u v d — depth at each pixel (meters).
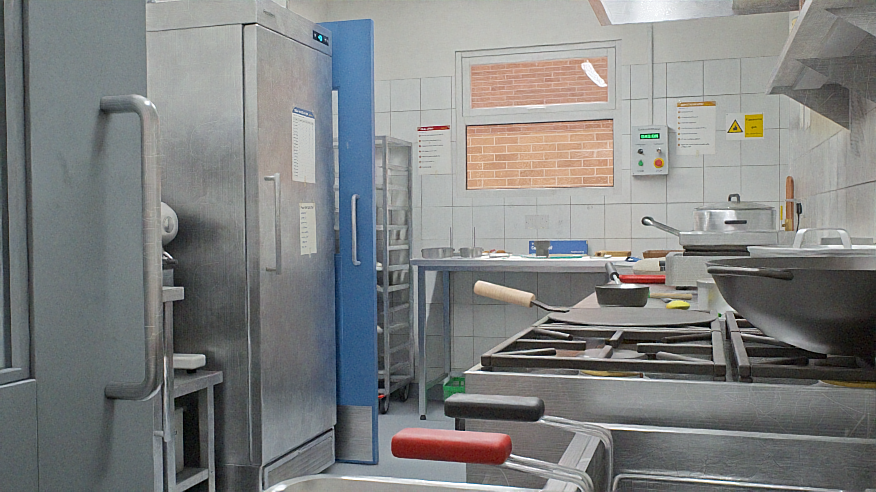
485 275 5.267
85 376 0.877
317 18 5.397
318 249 3.681
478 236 5.274
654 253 4.024
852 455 0.904
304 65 3.555
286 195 3.399
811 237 3.769
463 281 5.310
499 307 5.247
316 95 3.665
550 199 5.136
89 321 0.882
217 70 3.227
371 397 3.911
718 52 4.834
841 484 0.908
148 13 3.309
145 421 0.966
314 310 3.642
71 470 0.858
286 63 3.402
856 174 2.664
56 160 0.840
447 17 5.296
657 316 1.537
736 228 3.982
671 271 2.315
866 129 2.500
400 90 5.398
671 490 0.960
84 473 0.875
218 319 3.254
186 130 3.273
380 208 5.459
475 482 1.120
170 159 3.297
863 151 2.547
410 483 0.574
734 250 2.294
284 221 3.383
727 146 4.833
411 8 5.363
